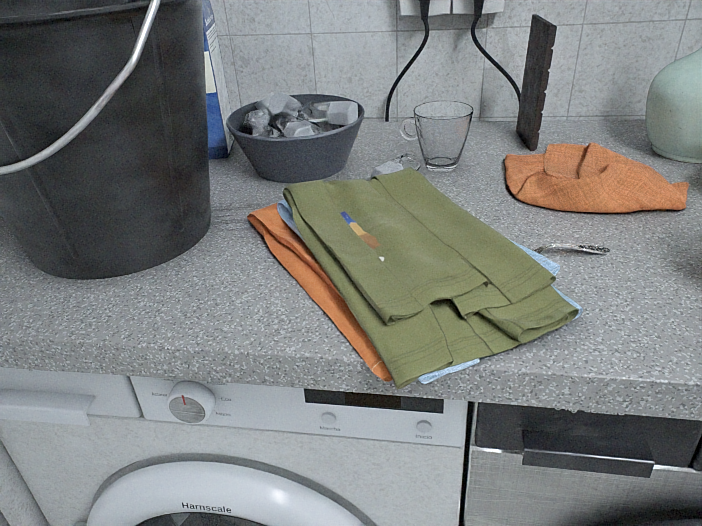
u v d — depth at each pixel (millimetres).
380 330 475
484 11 883
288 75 1029
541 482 631
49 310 564
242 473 681
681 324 495
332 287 551
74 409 645
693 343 474
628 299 529
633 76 942
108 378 642
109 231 572
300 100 890
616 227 641
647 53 921
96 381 648
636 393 451
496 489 649
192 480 679
